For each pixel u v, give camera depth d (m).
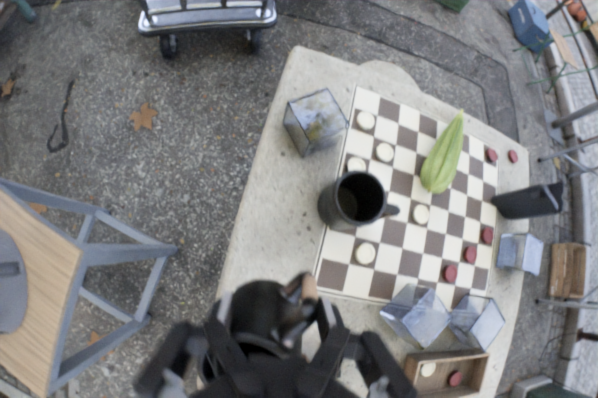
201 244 1.114
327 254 0.447
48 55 1.118
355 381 0.415
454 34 1.630
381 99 0.519
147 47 1.227
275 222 0.443
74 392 0.862
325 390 0.106
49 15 1.156
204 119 1.210
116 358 0.951
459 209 0.507
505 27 1.839
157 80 1.205
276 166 0.460
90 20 1.199
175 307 1.048
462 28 1.671
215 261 1.112
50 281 0.373
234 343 0.126
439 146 0.478
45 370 0.333
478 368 0.430
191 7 0.918
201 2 1.001
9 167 0.983
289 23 1.387
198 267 1.095
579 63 1.970
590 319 1.325
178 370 0.118
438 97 1.466
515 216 0.492
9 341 0.324
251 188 0.448
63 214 1.017
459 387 0.436
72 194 1.042
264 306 0.208
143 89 1.185
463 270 0.485
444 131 0.499
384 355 0.130
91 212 0.906
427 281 0.468
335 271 0.444
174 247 1.030
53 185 1.027
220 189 1.168
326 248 0.449
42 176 1.021
